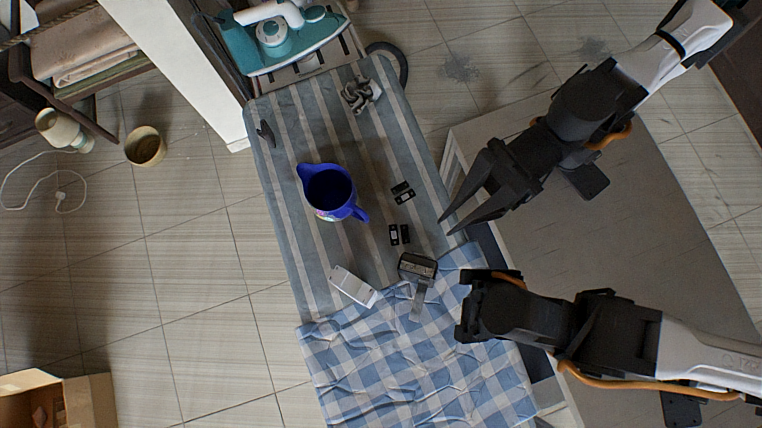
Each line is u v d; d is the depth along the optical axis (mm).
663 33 520
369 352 851
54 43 1557
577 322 461
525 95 1922
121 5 1099
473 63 1995
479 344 831
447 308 857
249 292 1826
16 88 1909
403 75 1976
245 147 2005
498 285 478
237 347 1769
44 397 1795
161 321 1837
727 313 803
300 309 892
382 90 1005
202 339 1794
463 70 1989
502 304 464
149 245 1937
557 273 866
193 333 1805
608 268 856
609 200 893
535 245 887
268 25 994
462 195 528
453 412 804
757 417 744
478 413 798
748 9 1511
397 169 948
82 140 2041
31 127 2084
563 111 449
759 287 1584
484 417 795
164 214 1969
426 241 899
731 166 1726
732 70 1686
